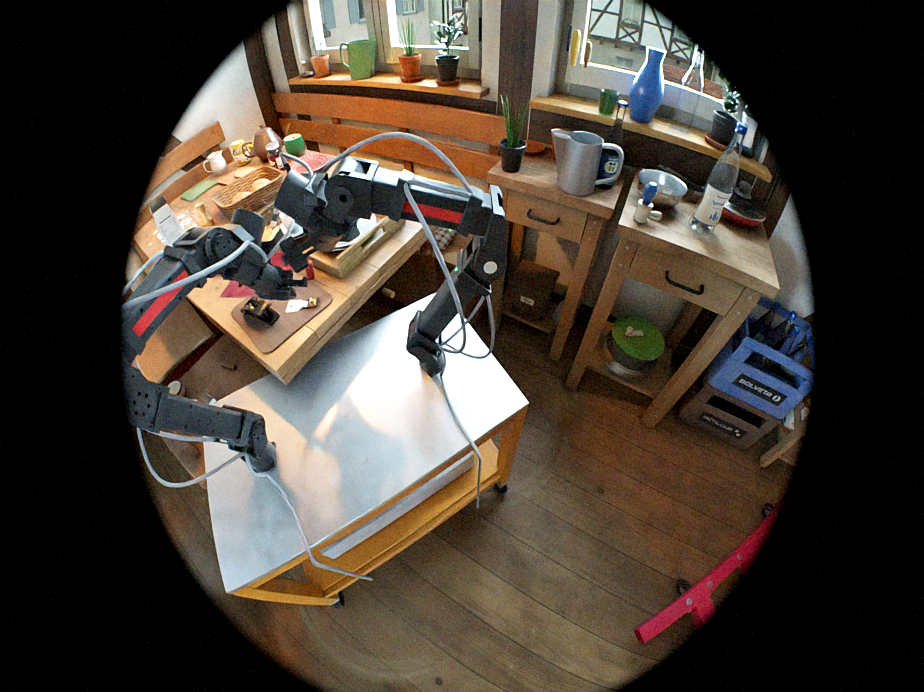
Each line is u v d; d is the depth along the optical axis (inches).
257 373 39.59
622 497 46.48
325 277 32.91
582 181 37.35
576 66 40.57
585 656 34.36
